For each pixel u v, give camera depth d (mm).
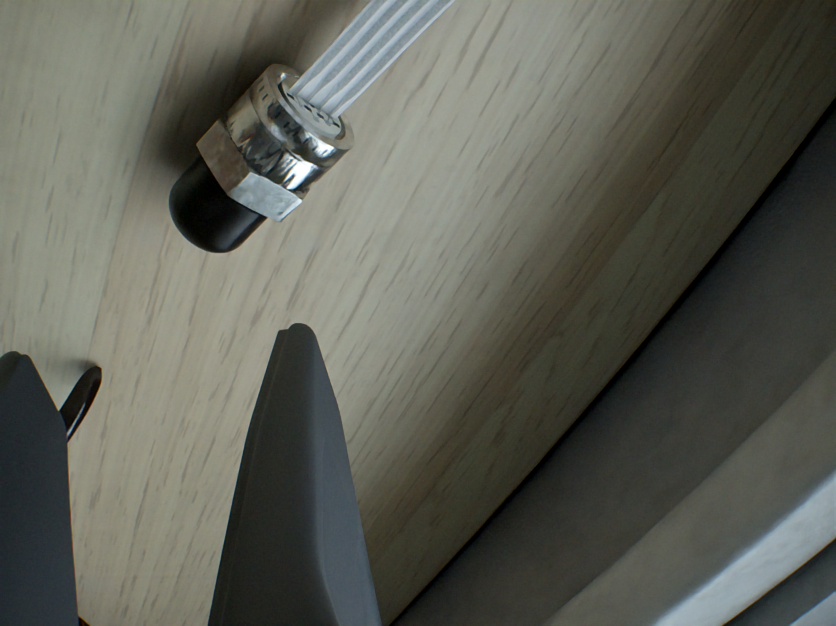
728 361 224
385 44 139
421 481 264
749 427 215
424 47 153
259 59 146
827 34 172
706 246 216
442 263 196
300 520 64
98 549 249
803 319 203
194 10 135
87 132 146
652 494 243
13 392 86
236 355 200
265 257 180
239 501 67
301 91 141
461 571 324
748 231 222
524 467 275
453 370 226
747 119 186
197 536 257
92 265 169
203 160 146
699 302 236
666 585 197
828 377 165
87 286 172
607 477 261
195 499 241
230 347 198
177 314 185
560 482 280
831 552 202
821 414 165
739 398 219
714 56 170
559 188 188
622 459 256
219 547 265
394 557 300
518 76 163
